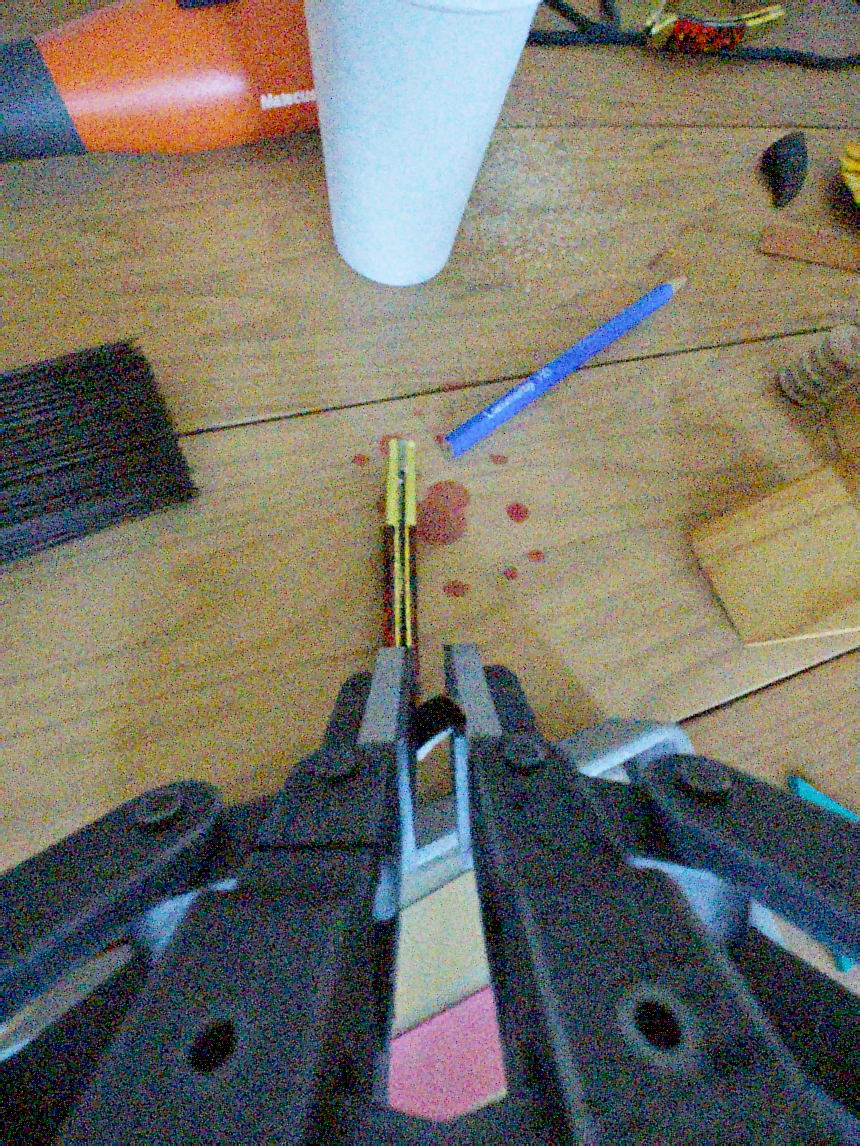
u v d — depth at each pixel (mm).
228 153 180
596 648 150
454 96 116
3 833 111
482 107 122
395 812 58
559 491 164
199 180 174
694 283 205
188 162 176
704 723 150
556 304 188
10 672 121
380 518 150
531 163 209
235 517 142
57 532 122
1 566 127
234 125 165
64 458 123
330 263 174
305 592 139
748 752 150
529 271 190
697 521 170
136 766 120
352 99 119
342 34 107
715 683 154
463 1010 106
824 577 126
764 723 153
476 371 172
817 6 306
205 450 146
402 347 169
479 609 147
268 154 184
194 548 137
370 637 139
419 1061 102
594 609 154
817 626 133
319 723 130
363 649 138
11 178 161
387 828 54
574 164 214
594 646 150
